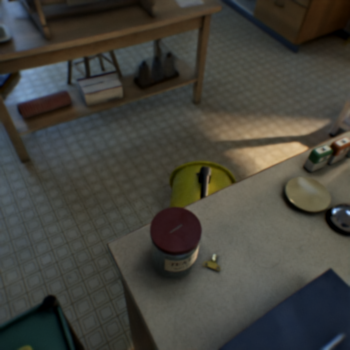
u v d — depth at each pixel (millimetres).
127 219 1903
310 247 831
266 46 3174
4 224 1857
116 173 2117
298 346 603
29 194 1987
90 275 1690
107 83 2167
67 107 2151
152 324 701
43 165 2132
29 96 2553
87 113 2125
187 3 2045
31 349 671
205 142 2332
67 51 1805
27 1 1622
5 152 2187
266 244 830
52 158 2173
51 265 1717
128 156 2215
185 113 2522
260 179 962
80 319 1562
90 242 1804
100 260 1742
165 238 677
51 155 2189
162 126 2418
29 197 1974
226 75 2859
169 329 697
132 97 2250
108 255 1760
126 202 1978
